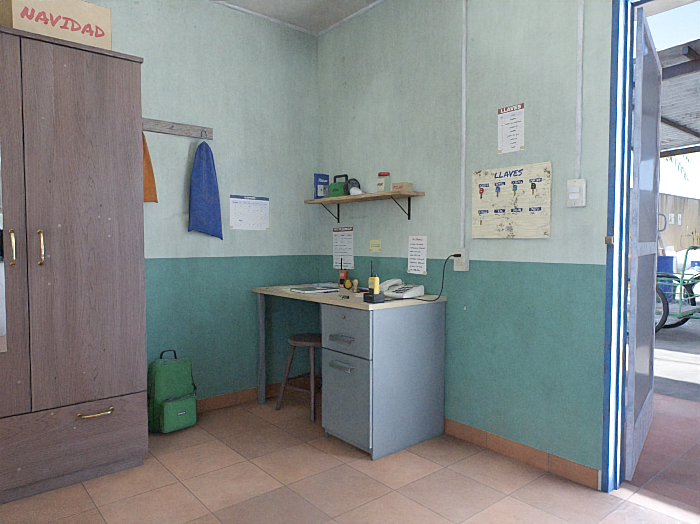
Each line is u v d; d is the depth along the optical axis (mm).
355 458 2402
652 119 2573
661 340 5245
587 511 1931
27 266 1976
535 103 2266
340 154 3354
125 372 2219
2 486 1940
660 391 3469
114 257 2173
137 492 2078
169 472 2257
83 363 2109
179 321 2938
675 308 5451
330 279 3479
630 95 2077
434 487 2119
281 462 2359
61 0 2128
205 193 2954
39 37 1959
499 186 2404
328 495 2053
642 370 2502
